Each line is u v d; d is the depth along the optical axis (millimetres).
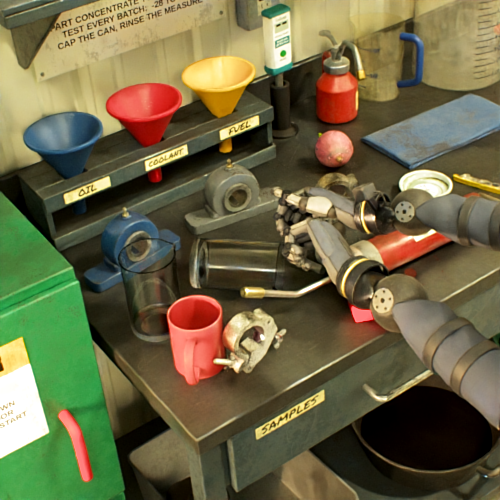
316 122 1997
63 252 1688
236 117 1803
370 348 1449
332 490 1926
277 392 1370
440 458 2072
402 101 2042
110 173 1675
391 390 1486
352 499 1872
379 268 1205
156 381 1407
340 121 1977
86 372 1450
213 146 1937
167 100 1753
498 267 1563
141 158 1707
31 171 1699
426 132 1911
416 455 2084
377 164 1845
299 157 1888
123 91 1755
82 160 1648
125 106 1755
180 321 1423
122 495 1665
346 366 1434
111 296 1577
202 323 1439
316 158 1880
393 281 1151
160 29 1817
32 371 1385
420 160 1828
